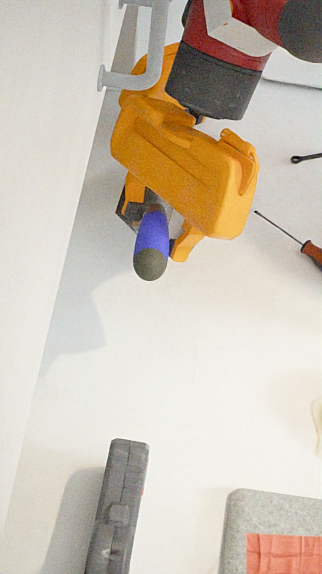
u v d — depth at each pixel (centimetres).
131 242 116.8
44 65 44.7
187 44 94.3
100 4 62.3
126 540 87.7
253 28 88.4
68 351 107.8
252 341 110.4
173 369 107.6
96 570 86.2
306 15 80.8
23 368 53.7
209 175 94.4
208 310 112.3
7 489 54.3
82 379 106.0
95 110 69.9
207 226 93.7
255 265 116.3
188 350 109.1
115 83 68.6
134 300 112.2
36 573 93.7
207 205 93.9
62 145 55.4
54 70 48.0
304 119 130.5
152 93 109.9
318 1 80.4
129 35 122.6
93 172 122.3
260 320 112.1
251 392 106.8
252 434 104.0
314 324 112.3
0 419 48.2
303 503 98.8
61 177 57.2
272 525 97.1
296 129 129.3
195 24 92.7
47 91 46.9
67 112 55.3
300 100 132.4
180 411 104.8
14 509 97.2
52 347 108.0
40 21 41.7
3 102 36.8
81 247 115.8
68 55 51.9
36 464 100.1
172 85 95.4
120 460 94.0
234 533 96.4
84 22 56.1
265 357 109.4
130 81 68.4
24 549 94.9
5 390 48.4
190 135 97.7
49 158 51.2
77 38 54.3
